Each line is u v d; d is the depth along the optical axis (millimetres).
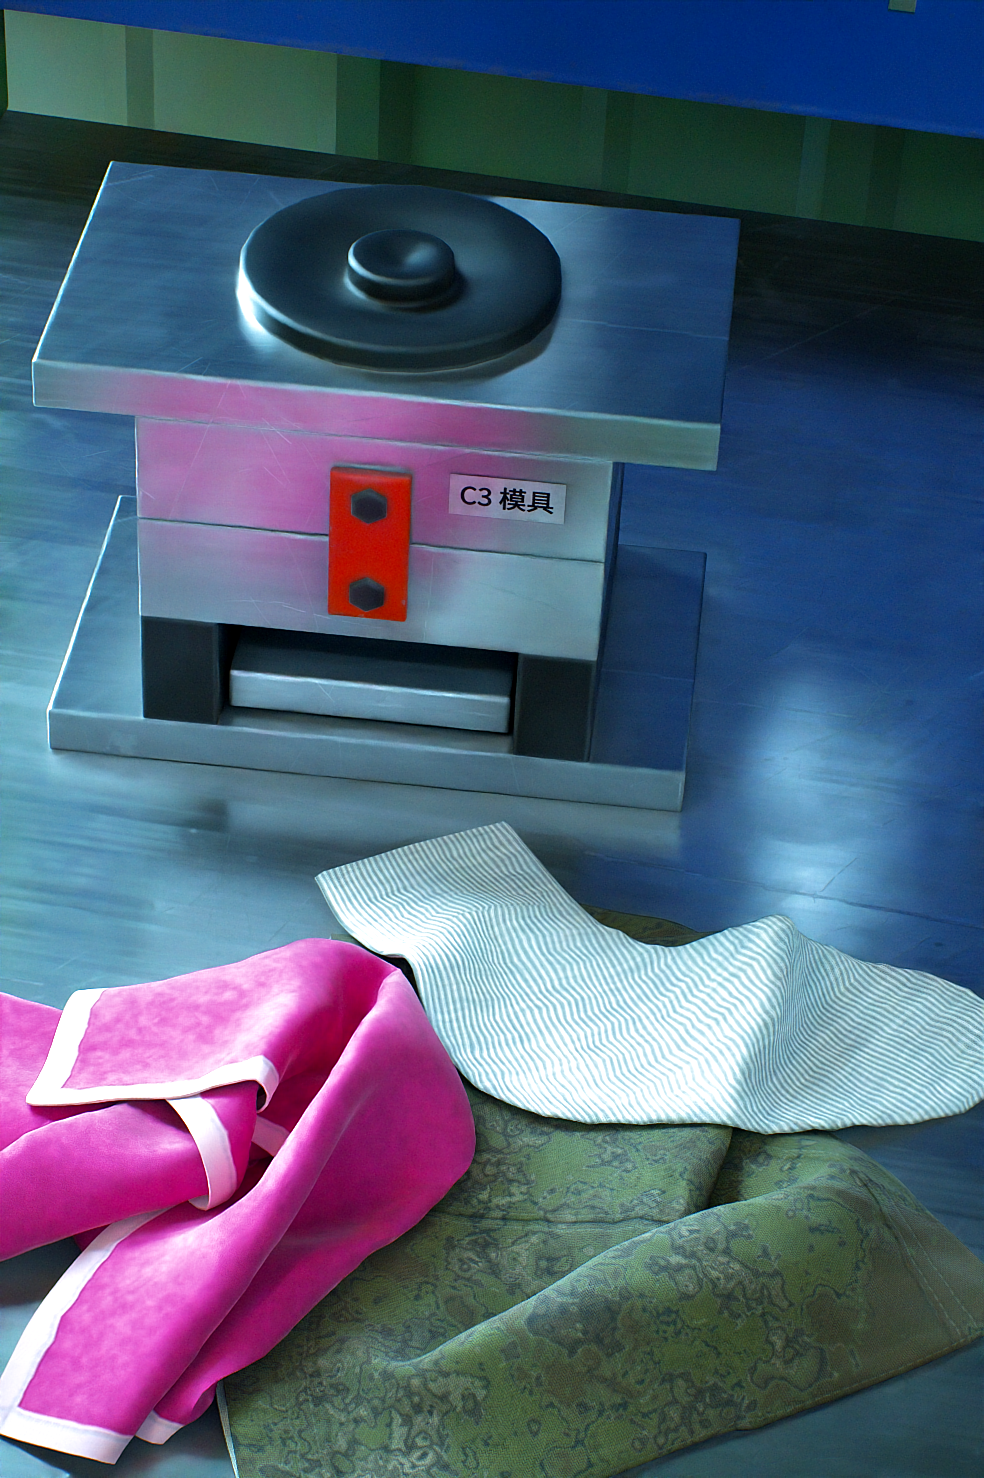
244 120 1613
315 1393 885
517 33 1319
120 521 1162
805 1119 965
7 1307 908
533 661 1050
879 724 1120
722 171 1582
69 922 1027
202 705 1073
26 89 1625
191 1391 872
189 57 1599
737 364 1287
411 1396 874
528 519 1017
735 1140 963
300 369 1004
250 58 1593
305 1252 909
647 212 1085
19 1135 943
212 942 1023
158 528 1034
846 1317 904
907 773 1101
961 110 1303
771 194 1584
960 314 1323
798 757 1105
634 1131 959
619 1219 926
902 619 1166
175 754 1087
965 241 1366
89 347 1009
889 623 1164
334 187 1088
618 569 1154
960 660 1149
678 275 1056
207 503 1026
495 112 1586
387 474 1010
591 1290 885
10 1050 971
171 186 1084
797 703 1127
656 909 1044
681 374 1012
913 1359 904
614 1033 987
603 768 1072
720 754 1104
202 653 1061
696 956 1000
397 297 1027
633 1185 936
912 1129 975
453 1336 903
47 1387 879
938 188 1566
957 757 1108
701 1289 890
